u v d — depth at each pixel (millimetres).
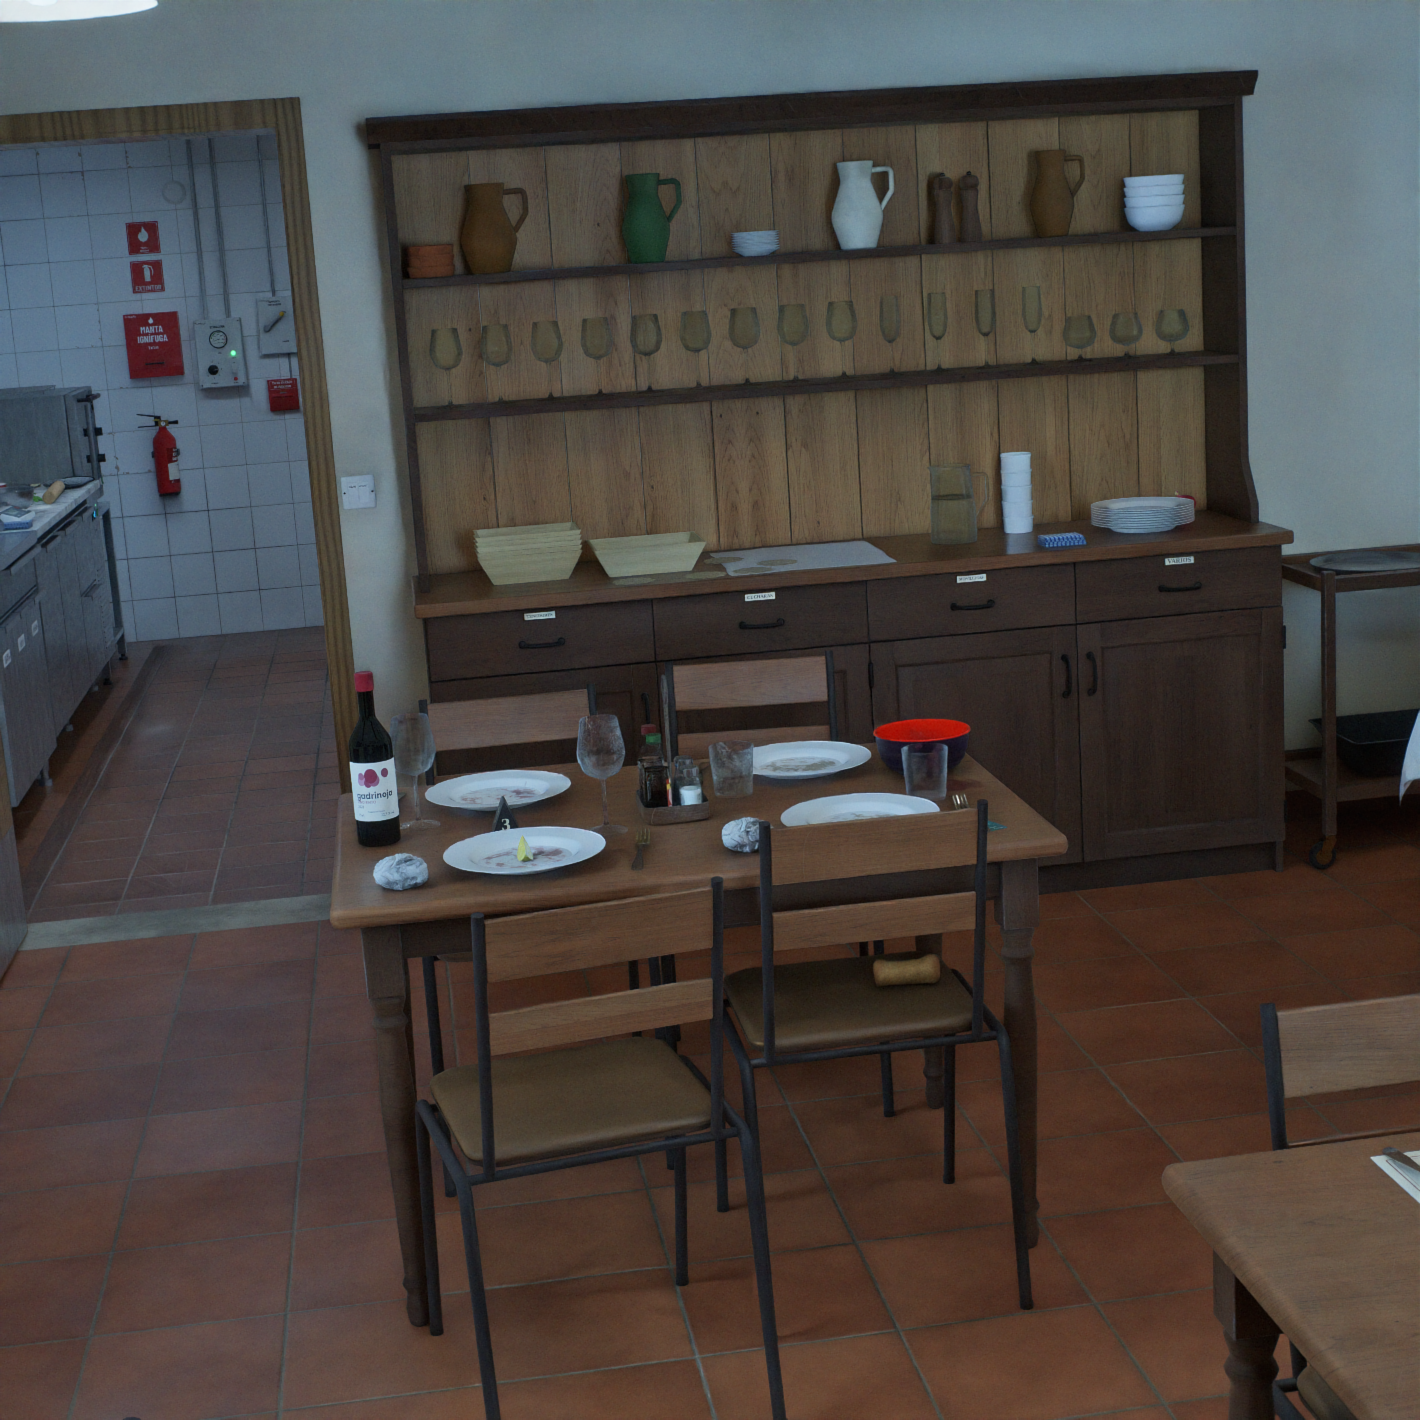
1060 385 5961
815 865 3409
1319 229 6011
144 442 10523
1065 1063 4624
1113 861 5800
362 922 3446
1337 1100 4338
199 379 10423
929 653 5558
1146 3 5818
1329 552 6109
